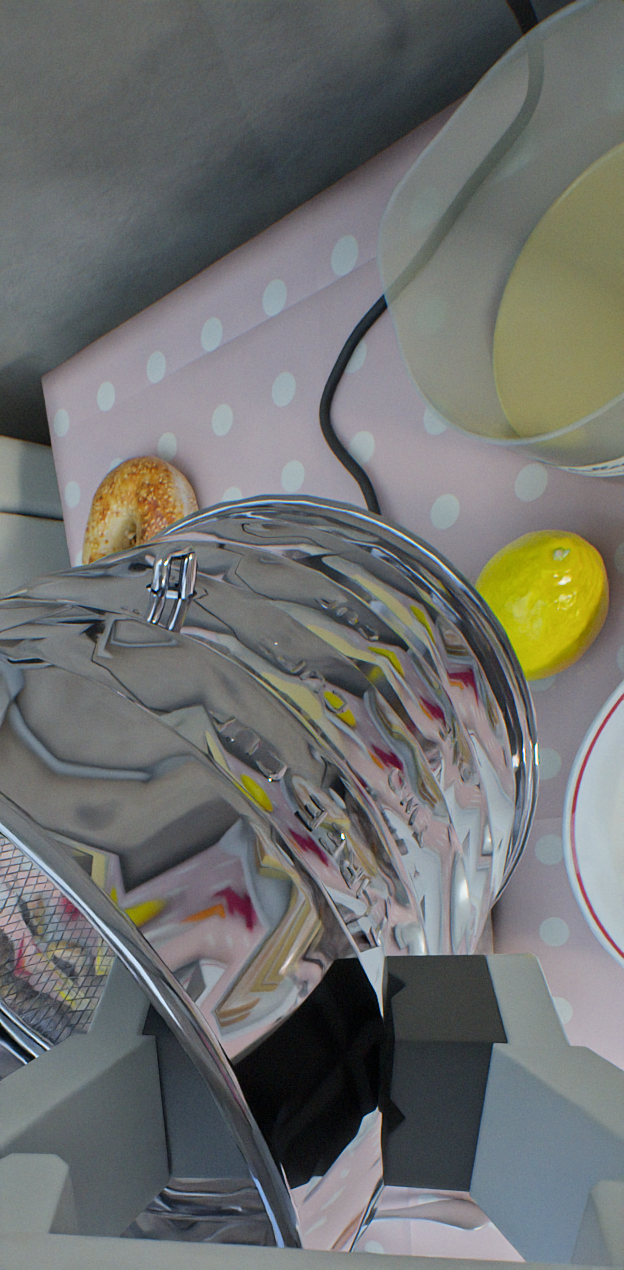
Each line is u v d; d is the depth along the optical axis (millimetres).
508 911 514
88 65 410
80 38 396
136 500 566
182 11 391
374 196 459
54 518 699
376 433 489
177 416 565
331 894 94
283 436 524
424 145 439
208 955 76
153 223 528
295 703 107
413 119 479
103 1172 81
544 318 368
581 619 400
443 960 88
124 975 90
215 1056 70
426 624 145
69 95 425
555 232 358
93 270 565
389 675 127
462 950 132
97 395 599
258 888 85
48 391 625
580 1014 503
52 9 380
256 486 543
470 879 134
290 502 167
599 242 350
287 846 90
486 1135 81
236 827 87
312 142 483
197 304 536
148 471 557
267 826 89
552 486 442
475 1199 86
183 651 103
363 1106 94
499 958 88
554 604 394
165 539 152
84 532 638
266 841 89
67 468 632
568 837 418
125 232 533
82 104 432
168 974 70
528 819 179
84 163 471
